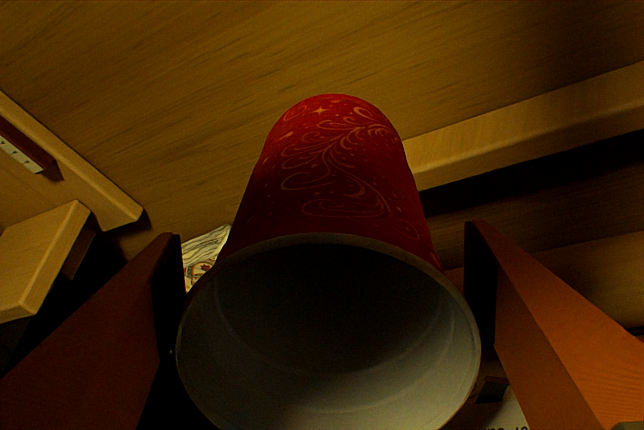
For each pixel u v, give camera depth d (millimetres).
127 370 163
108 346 152
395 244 191
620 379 131
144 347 179
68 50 471
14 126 522
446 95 424
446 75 413
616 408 123
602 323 152
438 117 438
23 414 129
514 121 404
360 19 398
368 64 420
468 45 394
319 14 402
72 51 471
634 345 142
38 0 444
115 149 538
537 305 161
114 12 437
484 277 192
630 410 122
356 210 204
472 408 364
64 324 162
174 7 423
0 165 565
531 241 504
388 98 436
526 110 403
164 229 605
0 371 2239
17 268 561
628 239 349
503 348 184
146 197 576
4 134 514
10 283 552
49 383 139
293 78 442
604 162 433
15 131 520
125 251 647
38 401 133
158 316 190
